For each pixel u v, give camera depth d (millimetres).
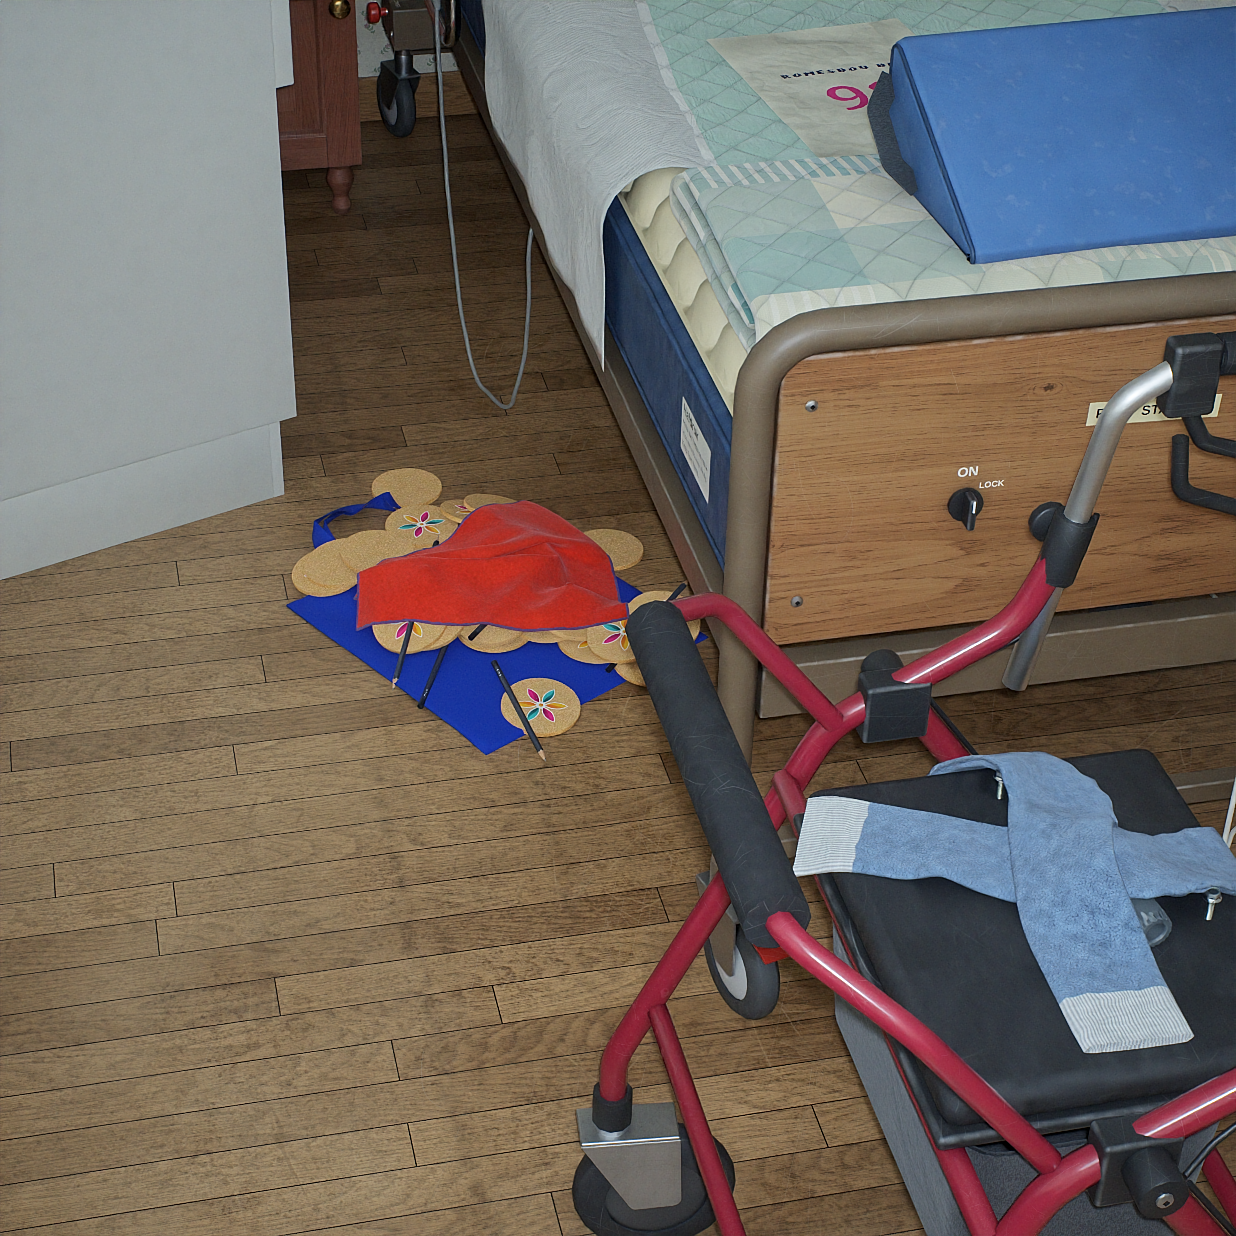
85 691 2925
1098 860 1739
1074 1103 1638
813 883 2667
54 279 2940
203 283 3058
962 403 2183
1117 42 2417
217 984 2519
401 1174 2314
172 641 3012
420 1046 2453
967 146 2329
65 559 3152
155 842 2701
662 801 2777
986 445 2215
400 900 2631
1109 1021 1663
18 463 3041
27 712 2889
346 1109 2381
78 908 2610
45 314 2957
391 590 3014
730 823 1539
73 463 3086
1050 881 1753
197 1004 2495
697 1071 2432
